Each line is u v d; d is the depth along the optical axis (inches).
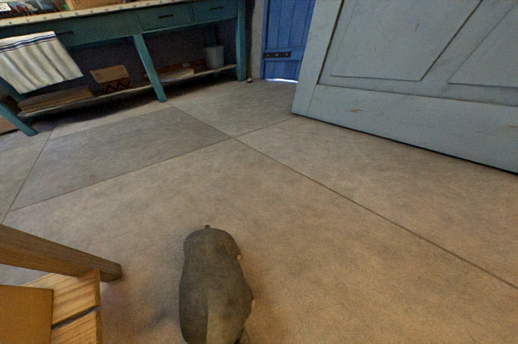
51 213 27.20
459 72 19.61
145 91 91.29
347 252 16.26
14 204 30.65
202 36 84.29
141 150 39.83
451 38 18.97
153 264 18.21
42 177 36.90
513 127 18.38
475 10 17.15
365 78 27.29
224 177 27.67
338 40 27.73
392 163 24.44
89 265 14.17
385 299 13.26
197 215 22.45
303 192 22.77
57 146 50.28
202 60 83.34
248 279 15.75
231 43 80.59
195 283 11.20
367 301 13.32
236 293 10.70
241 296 10.73
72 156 43.09
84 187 31.53
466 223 16.67
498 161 20.31
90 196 29.11
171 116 55.93
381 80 25.79
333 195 21.65
